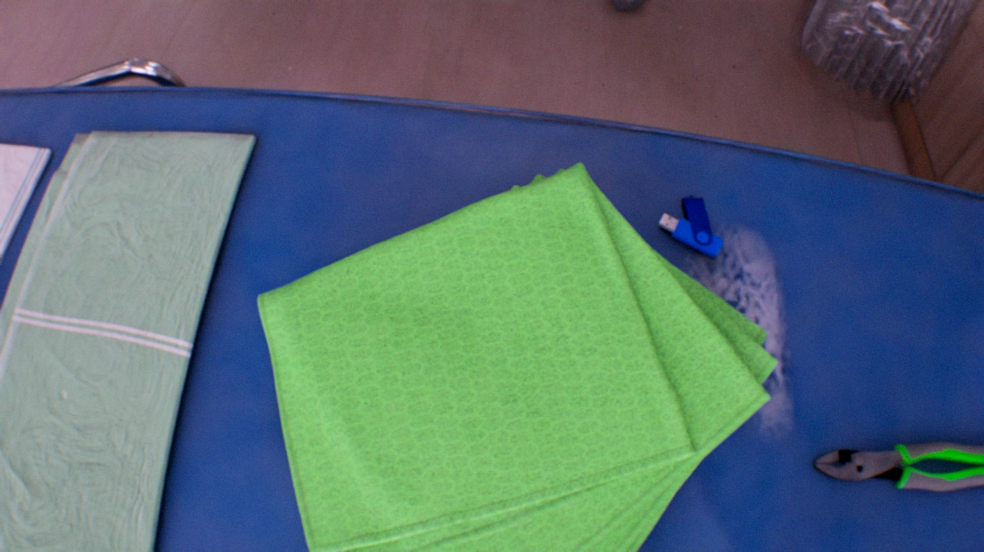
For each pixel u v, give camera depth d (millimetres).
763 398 435
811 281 591
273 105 653
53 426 464
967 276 601
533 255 466
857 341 562
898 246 616
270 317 437
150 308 523
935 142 1503
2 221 562
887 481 495
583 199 482
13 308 513
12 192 580
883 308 580
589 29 1787
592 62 1722
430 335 440
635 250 479
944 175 1458
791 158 667
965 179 1358
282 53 1691
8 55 1702
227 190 583
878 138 1681
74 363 493
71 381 485
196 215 569
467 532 391
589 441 414
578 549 392
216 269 563
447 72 1674
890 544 467
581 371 434
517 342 442
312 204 599
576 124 668
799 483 496
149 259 546
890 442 513
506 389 427
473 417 416
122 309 521
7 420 459
